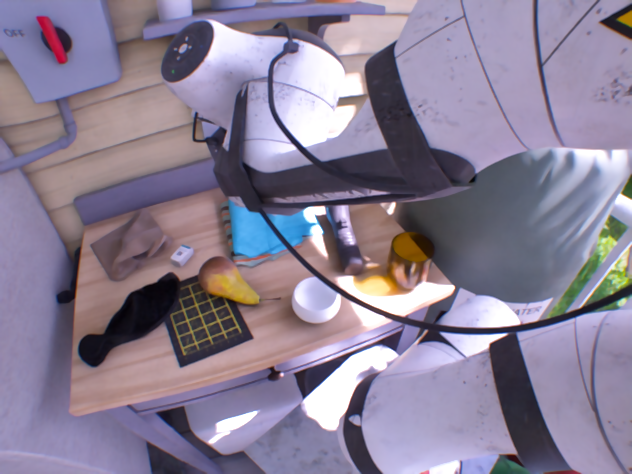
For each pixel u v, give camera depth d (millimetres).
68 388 551
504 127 141
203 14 493
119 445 663
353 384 669
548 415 166
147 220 717
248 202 292
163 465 1012
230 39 274
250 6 532
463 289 694
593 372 153
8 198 526
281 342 538
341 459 545
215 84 296
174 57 278
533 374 187
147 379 469
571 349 172
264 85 289
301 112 293
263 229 703
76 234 778
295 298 543
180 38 279
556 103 112
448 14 129
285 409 942
